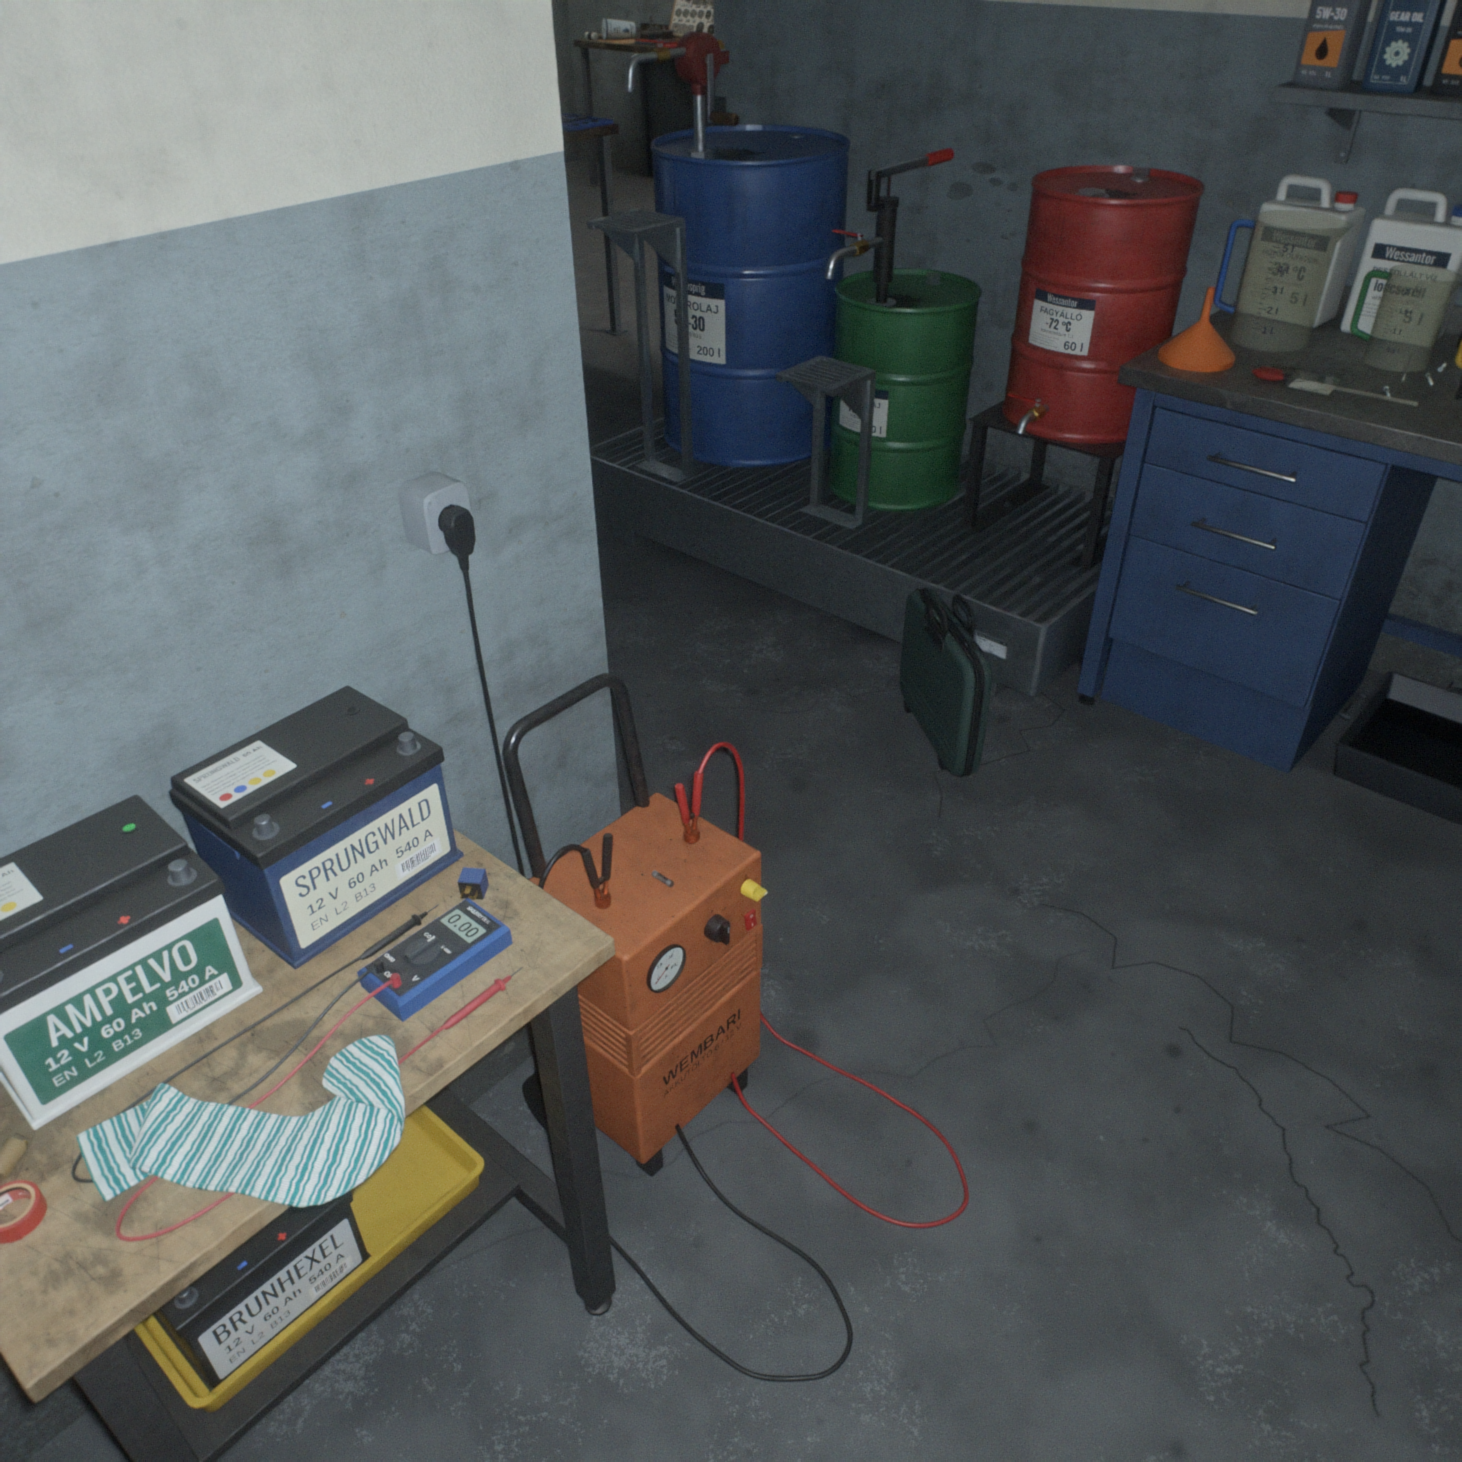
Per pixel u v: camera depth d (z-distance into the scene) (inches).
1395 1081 83.83
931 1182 77.81
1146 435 104.30
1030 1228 75.09
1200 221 117.70
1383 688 117.92
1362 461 93.35
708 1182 77.25
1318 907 97.91
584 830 80.76
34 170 41.58
